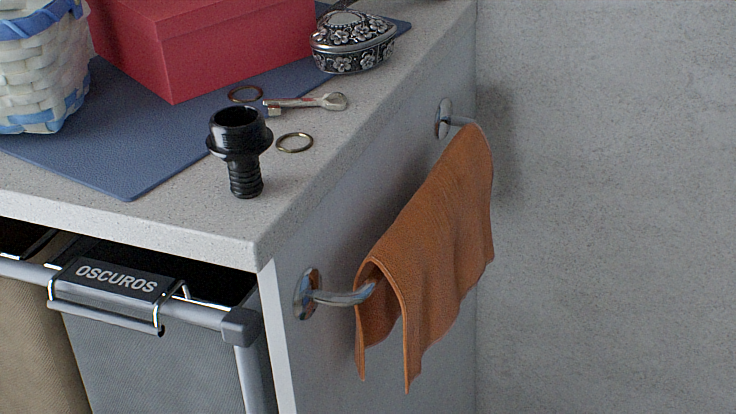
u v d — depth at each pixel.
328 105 0.910
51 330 1.045
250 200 0.798
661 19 1.046
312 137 0.875
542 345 1.365
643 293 1.250
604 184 1.184
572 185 1.203
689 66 1.062
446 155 0.988
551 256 1.275
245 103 0.926
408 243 0.889
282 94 0.936
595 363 1.345
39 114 0.862
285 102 0.911
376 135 0.924
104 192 0.817
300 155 0.851
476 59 1.159
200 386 0.982
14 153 0.875
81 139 0.888
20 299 1.015
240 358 0.874
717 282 1.197
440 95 1.071
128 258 1.098
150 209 0.796
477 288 1.354
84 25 0.916
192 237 0.771
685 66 1.064
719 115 1.079
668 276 1.221
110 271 0.912
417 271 0.888
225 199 0.801
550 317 1.332
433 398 1.270
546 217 1.244
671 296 1.235
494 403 1.466
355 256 0.940
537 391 1.417
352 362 0.986
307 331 0.873
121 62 0.990
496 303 1.356
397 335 1.094
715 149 1.103
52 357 1.061
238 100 0.925
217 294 1.289
